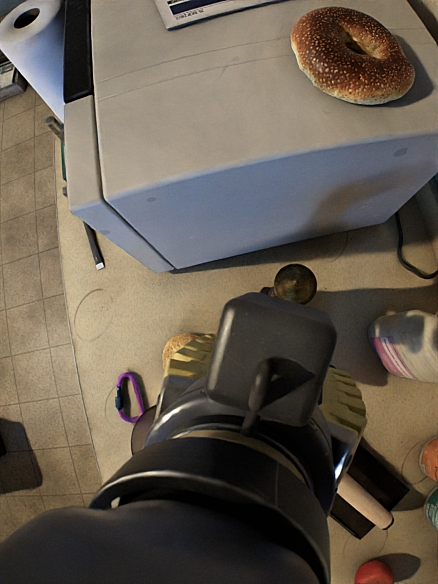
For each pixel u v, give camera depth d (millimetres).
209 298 497
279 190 294
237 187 272
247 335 63
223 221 342
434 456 402
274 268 496
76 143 251
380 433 450
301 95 240
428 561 410
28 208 1546
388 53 217
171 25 255
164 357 464
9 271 1506
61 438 1374
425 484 432
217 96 245
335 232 476
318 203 346
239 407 66
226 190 273
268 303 69
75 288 516
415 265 480
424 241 484
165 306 501
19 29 334
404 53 240
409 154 263
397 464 441
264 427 70
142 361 492
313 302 485
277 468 53
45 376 1419
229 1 256
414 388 455
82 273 519
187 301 499
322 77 221
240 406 65
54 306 1461
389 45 217
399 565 414
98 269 517
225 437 64
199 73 250
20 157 1598
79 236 528
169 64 254
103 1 276
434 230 463
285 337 62
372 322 467
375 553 422
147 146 243
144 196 250
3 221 1550
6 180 1585
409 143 243
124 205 257
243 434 66
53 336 1441
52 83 415
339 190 320
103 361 497
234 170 242
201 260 471
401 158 269
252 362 64
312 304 485
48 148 1588
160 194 254
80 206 243
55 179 548
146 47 259
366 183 314
